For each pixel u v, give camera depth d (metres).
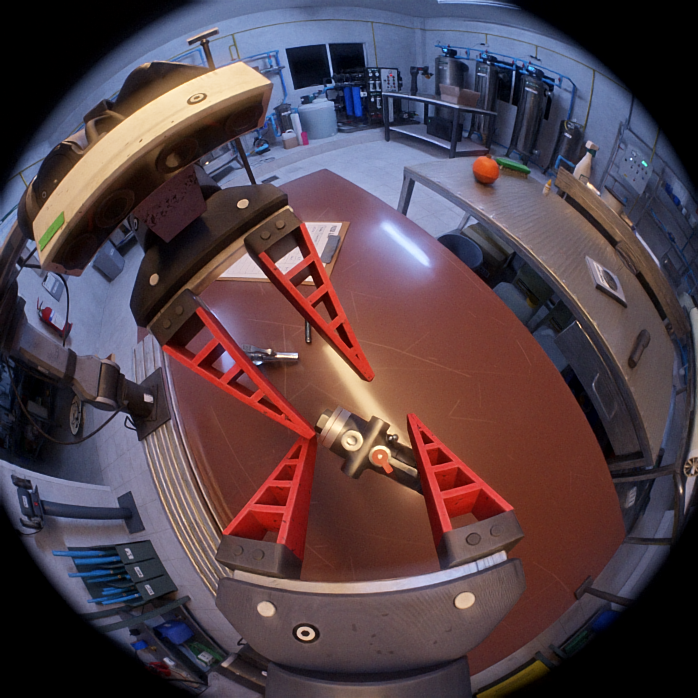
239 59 1.019
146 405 0.347
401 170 2.017
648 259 0.280
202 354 0.087
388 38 1.259
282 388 0.415
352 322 0.456
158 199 0.053
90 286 1.523
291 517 0.071
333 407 0.393
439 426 0.362
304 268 0.099
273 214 0.101
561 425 0.321
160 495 0.298
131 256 2.107
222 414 0.403
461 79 1.525
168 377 0.431
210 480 0.350
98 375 0.240
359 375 0.113
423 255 0.514
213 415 0.404
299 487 0.087
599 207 0.412
